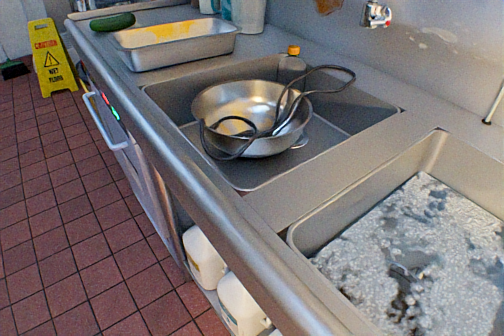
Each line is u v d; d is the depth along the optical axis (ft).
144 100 1.871
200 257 2.886
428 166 2.009
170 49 2.212
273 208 1.243
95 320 3.404
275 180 1.377
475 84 1.990
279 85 2.370
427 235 1.609
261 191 1.315
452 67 2.071
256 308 2.538
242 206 1.240
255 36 3.041
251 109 2.473
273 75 2.790
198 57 2.413
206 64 2.383
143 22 3.264
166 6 3.921
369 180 1.480
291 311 0.897
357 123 2.363
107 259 4.083
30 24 6.695
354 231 1.602
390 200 1.804
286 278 0.960
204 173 1.381
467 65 1.983
